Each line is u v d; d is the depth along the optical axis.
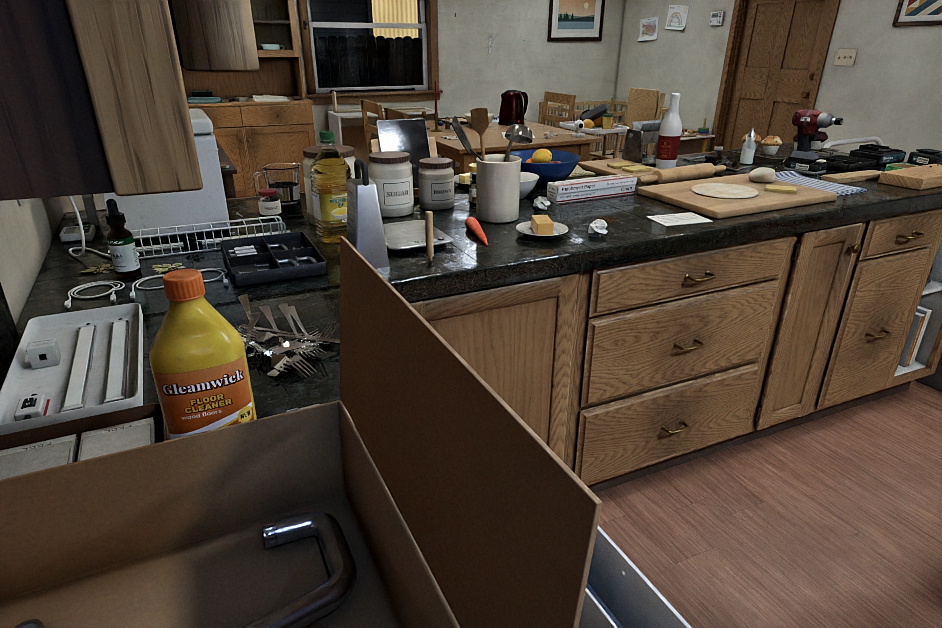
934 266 2.519
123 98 0.140
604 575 0.580
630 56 6.952
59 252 1.523
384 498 0.543
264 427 0.643
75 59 0.139
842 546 1.892
